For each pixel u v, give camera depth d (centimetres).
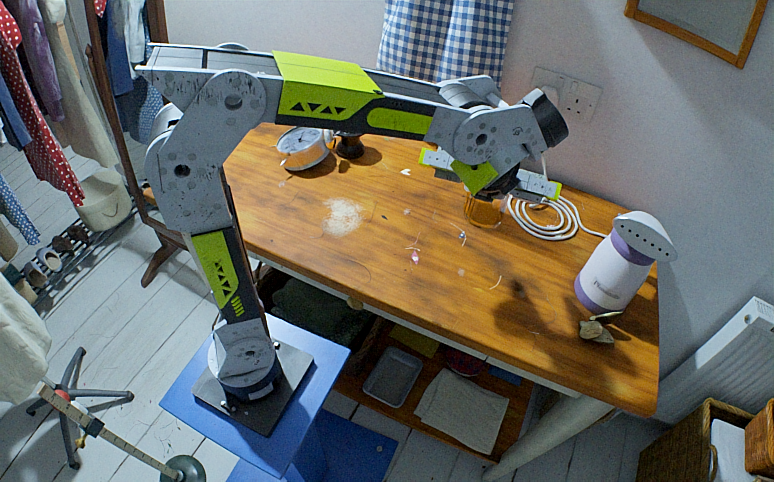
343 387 113.9
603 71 64.2
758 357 73.0
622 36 57.7
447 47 71.2
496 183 38.2
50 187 208.9
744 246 68.2
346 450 118.1
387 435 123.3
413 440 122.3
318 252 66.3
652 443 109.4
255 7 89.2
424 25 70.2
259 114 24.5
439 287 62.2
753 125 52.4
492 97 36.6
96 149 136.3
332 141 78.8
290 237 68.5
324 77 25.7
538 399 132.3
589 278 58.0
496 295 61.5
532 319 58.5
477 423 106.8
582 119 72.2
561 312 59.5
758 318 66.6
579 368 52.6
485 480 112.6
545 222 74.2
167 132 23.8
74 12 119.6
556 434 71.0
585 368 52.6
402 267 64.8
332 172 81.9
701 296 83.0
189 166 25.3
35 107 104.4
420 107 28.4
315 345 60.9
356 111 26.8
